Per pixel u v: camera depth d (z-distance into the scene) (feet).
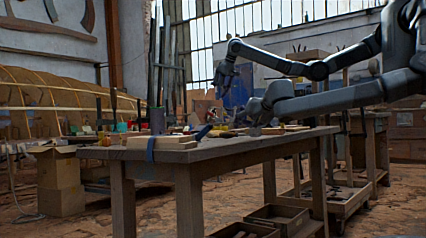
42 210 11.476
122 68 33.922
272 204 7.714
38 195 11.588
